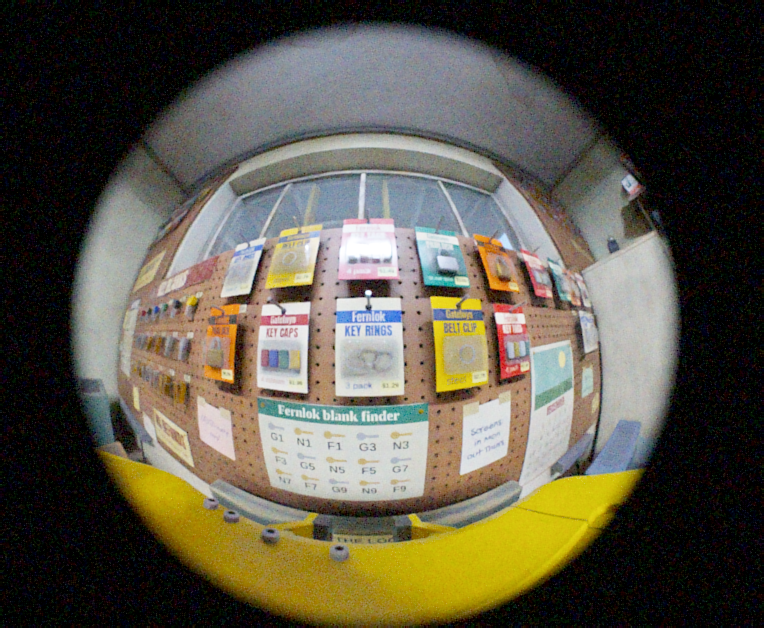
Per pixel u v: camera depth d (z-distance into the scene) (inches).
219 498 3.32
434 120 14.89
